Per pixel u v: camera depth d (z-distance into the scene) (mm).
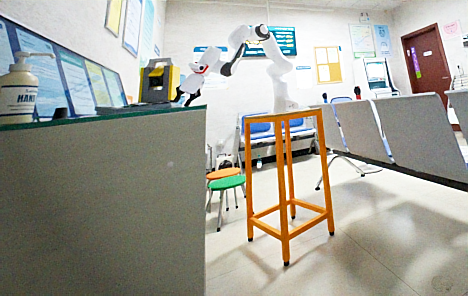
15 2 787
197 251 508
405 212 1715
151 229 488
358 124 1776
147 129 532
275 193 2398
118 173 491
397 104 1385
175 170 532
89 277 435
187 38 3779
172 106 615
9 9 764
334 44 4912
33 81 527
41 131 463
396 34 5707
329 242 1462
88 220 455
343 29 5120
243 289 1162
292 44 4447
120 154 501
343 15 5230
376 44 5387
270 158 3772
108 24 1509
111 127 507
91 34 1319
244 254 1444
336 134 2109
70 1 1108
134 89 2154
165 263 482
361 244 1405
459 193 1913
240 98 3853
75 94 999
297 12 4762
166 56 3586
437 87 4858
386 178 2448
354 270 1201
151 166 516
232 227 1799
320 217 1508
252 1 4425
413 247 1323
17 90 501
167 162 530
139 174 505
